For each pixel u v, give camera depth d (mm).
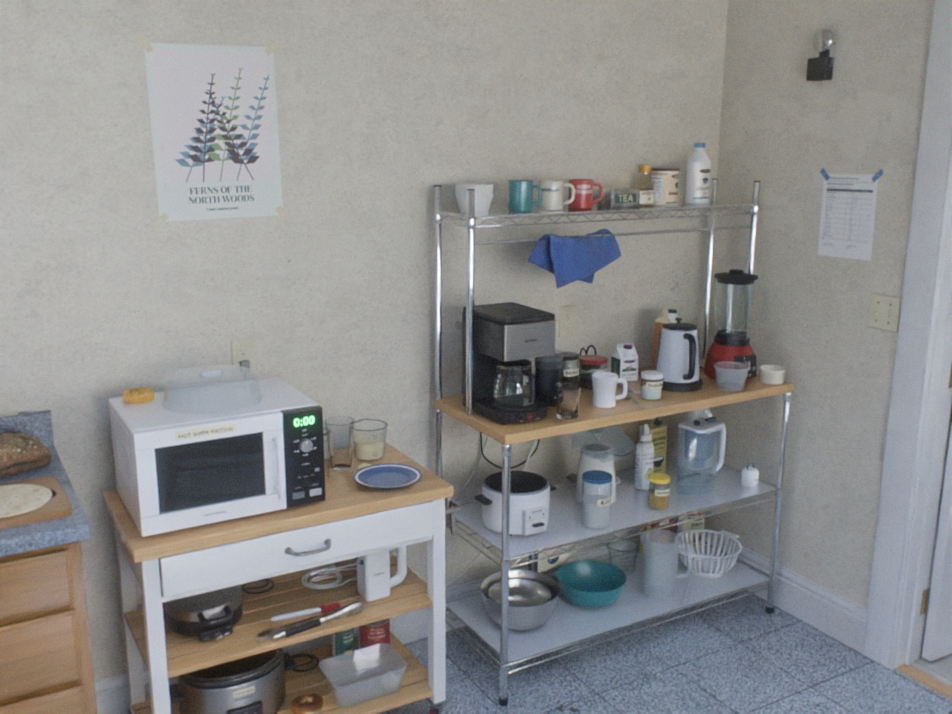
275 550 2440
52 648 2112
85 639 2167
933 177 2842
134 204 2587
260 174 2745
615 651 3277
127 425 2303
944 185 2815
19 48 2373
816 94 3201
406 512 2620
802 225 3314
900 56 2914
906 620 3153
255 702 2599
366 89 2857
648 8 3323
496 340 2792
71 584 2107
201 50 2593
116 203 2563
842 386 3242
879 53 2976
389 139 2928
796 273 3360
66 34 2420
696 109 3526
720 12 3490
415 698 2786
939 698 3012
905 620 3150
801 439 3425
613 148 3368
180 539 2315
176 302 2698
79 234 2531
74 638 2132
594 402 3043
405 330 3091
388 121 2914
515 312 2854
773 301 3467
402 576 2802
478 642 3331
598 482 3025
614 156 3378
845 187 3140
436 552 2712
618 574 3376
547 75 3169
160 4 2518
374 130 2897
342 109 2832
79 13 2425
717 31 3501
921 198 2884
